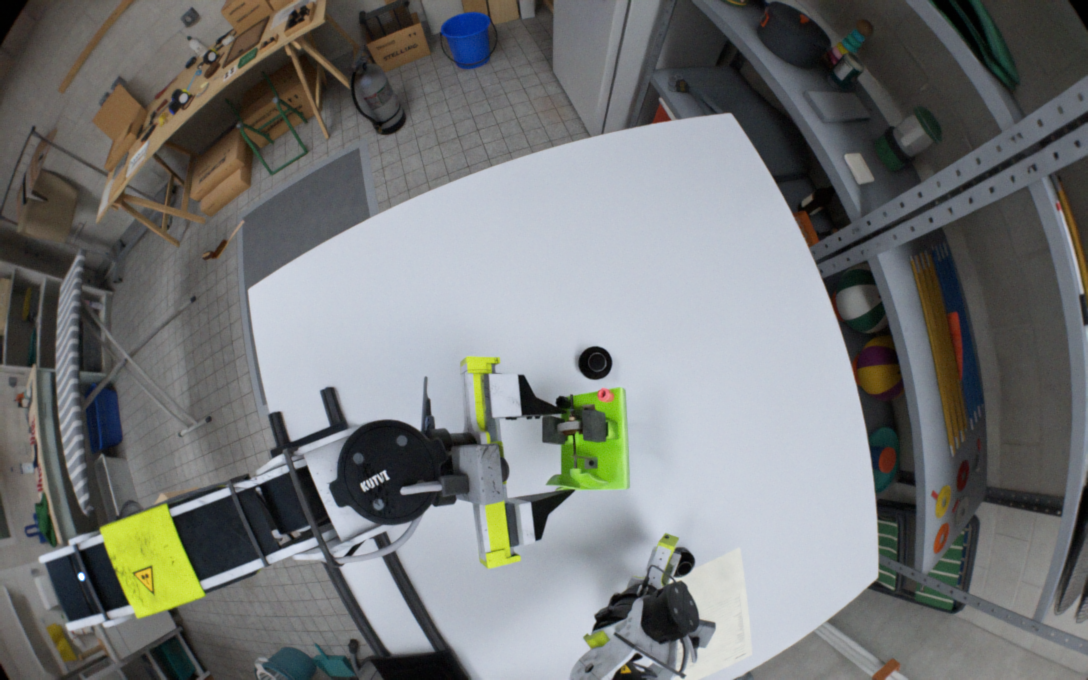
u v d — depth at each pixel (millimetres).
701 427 528
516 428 528
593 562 508
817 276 552
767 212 562
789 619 490
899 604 752
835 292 922
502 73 1574
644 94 1112
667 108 1103
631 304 545
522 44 1601
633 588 378
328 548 176
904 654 522
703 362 537
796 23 462
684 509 516
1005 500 366
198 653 1211
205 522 150
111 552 85
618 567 507
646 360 537
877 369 761
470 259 551
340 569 503
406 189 1505
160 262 1493
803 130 561
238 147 1356
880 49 430
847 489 514
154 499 1339
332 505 189
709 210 561
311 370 535
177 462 1372
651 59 945
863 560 498
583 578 506
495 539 278
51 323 842
